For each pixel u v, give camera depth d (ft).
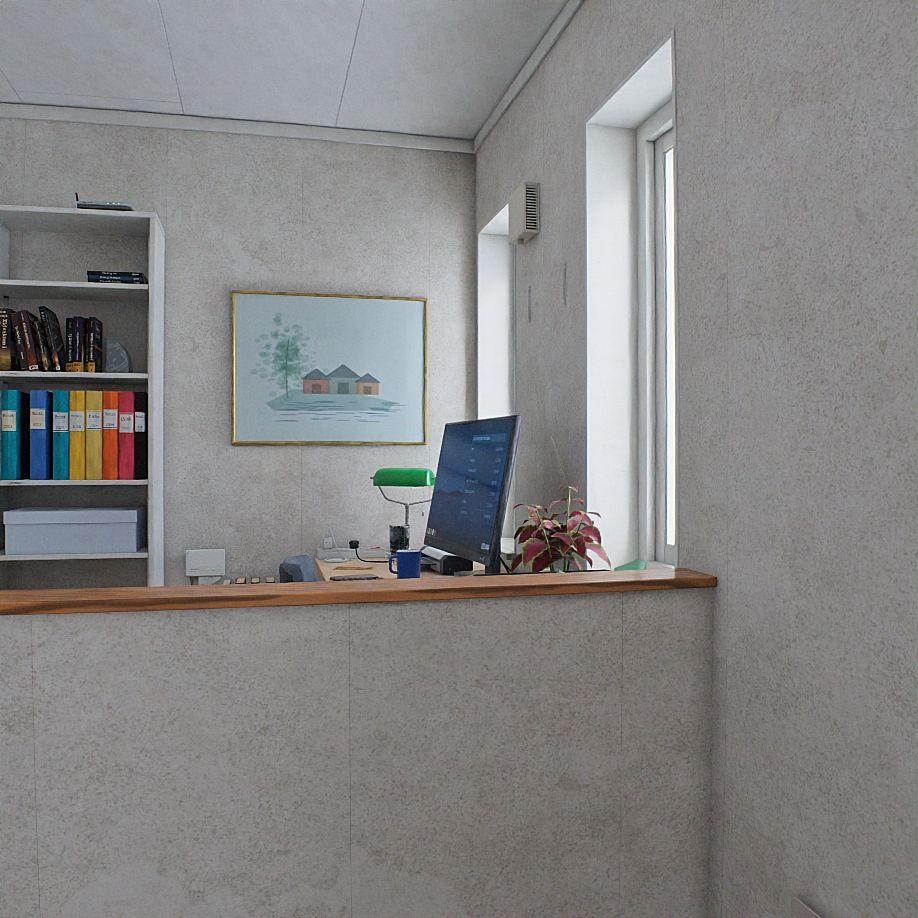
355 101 9.929
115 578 10.103
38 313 9.877
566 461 7.857
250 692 4.565
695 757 5.241
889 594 3.749
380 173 10.898
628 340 7.413
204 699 4.505
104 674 4.377
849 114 3.986
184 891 4.476
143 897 4.422
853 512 3.993
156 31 8.168
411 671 4.788
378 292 10.897
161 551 10.018
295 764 4.626
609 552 7.372
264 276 10.537
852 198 3.980
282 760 4.608
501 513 7.054
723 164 5.129
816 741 4.246
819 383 4.245
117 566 10.109
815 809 4.241
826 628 4.184
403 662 4.776
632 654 5.129
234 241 10.444
